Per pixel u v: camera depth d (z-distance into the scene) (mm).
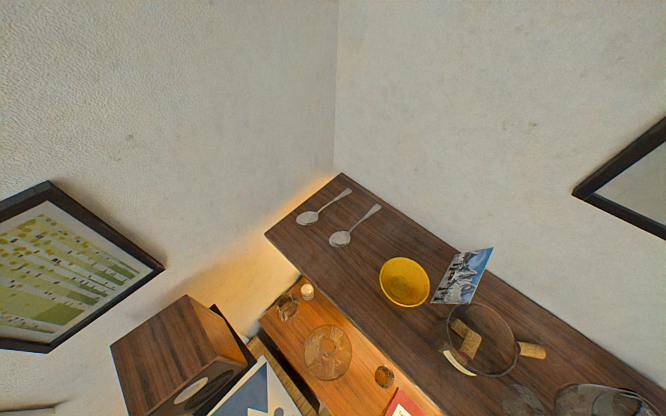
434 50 395
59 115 271
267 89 452
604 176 325
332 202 697
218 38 344
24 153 267
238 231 627
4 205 269
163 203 425
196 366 441
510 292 557
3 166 261
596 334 490
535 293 536
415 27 395
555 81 317
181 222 477
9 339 349
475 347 445
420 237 640
